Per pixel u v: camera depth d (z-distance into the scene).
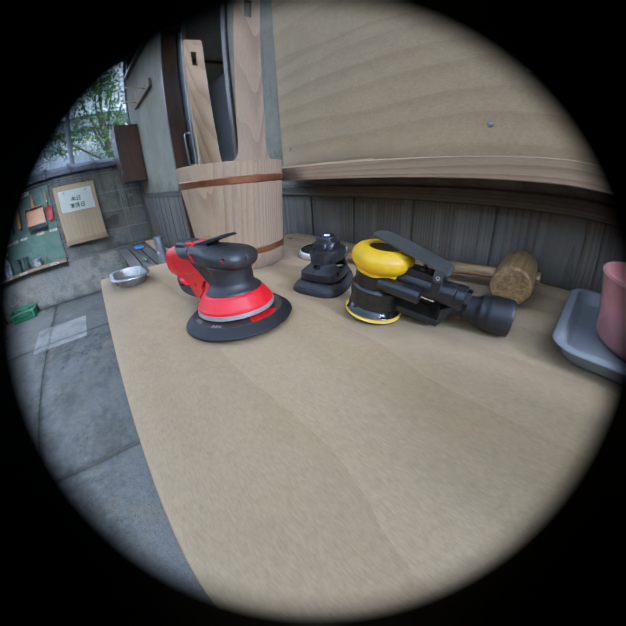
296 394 0.250
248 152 0.487
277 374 0.276
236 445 0.203
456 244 0.555
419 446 0.193
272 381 0.267
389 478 0.173
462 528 0.139
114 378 1.515
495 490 0.157
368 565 0.128
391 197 0.625
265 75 0.813
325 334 0.339
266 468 0.185
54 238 2.453
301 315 0.389
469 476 0.168
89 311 2.414
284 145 0.803
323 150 0.695
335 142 0.657
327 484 0.173
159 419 0.228
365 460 0.187
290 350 0.313
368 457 0.189
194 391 0.259
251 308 0.348
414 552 0.132
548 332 0.310
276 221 0.596
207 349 0.324
